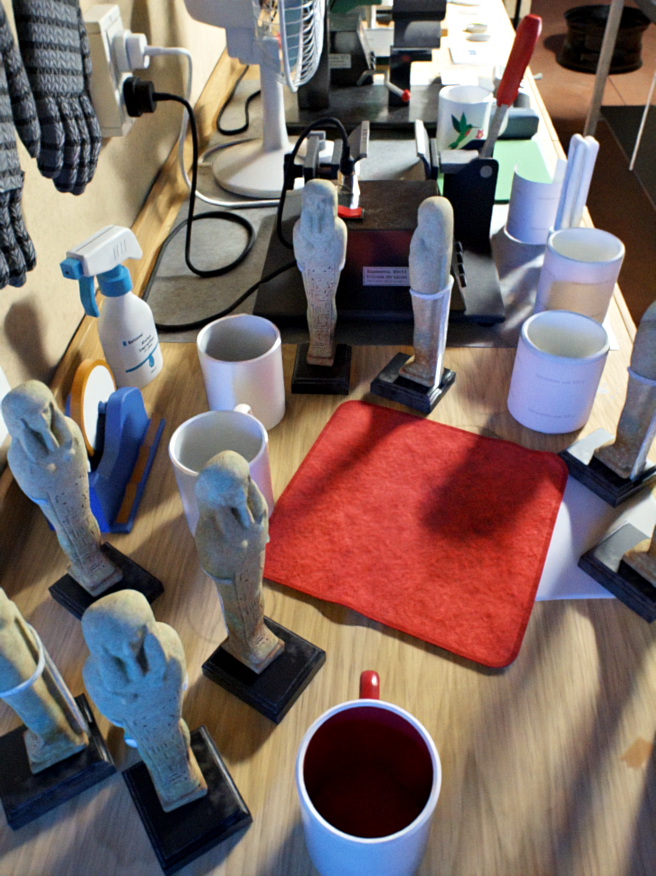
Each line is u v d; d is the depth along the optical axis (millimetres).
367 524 659
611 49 2874
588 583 610
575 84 3894
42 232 733
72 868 468
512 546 636
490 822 480
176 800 467
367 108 1332
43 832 484
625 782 495
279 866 465
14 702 426
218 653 552
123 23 945
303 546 643
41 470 494
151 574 613
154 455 732
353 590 606
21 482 499
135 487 693
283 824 483
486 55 1587
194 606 606
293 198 1086
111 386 722
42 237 733
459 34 1723
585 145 859
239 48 1065
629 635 575
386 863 406
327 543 645
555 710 533
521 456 713
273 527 651
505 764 506
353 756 488
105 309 755
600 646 569
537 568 619
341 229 699
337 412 769
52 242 756
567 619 587
